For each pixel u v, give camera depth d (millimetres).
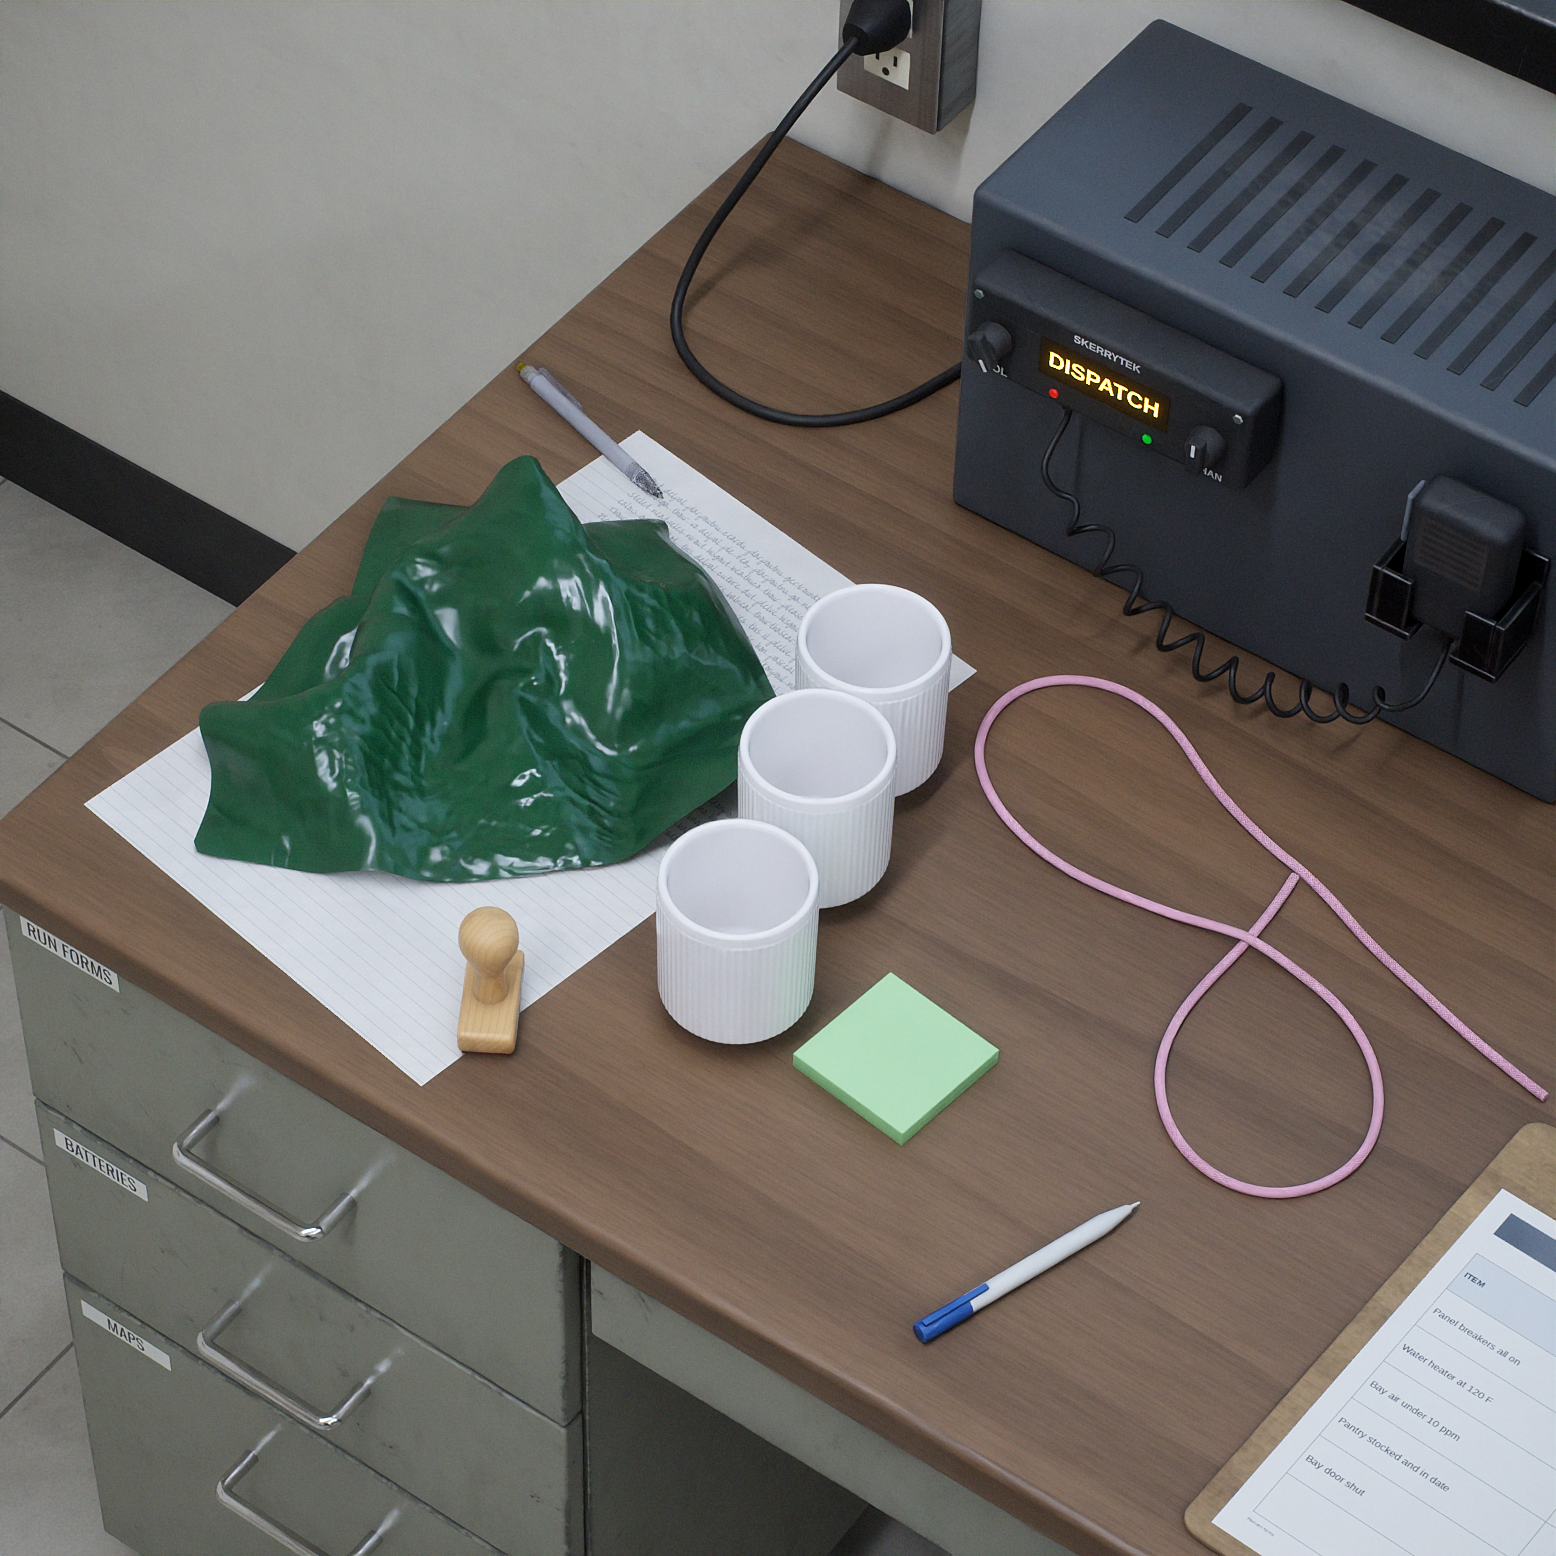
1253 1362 2239
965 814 2477
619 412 2684
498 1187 2315
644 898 2432
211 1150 2515
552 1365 2428
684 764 2467
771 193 2818
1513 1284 2269
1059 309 2431
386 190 3156
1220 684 2546
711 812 2474
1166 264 2421
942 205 2819
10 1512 3046
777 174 2830
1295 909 2436
